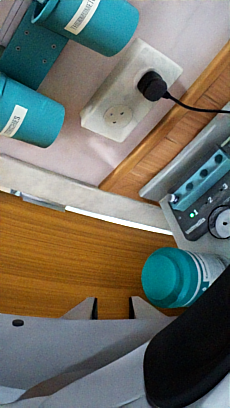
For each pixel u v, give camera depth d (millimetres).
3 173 491
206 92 422
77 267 445
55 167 509
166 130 458
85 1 227
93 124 415
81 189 527
